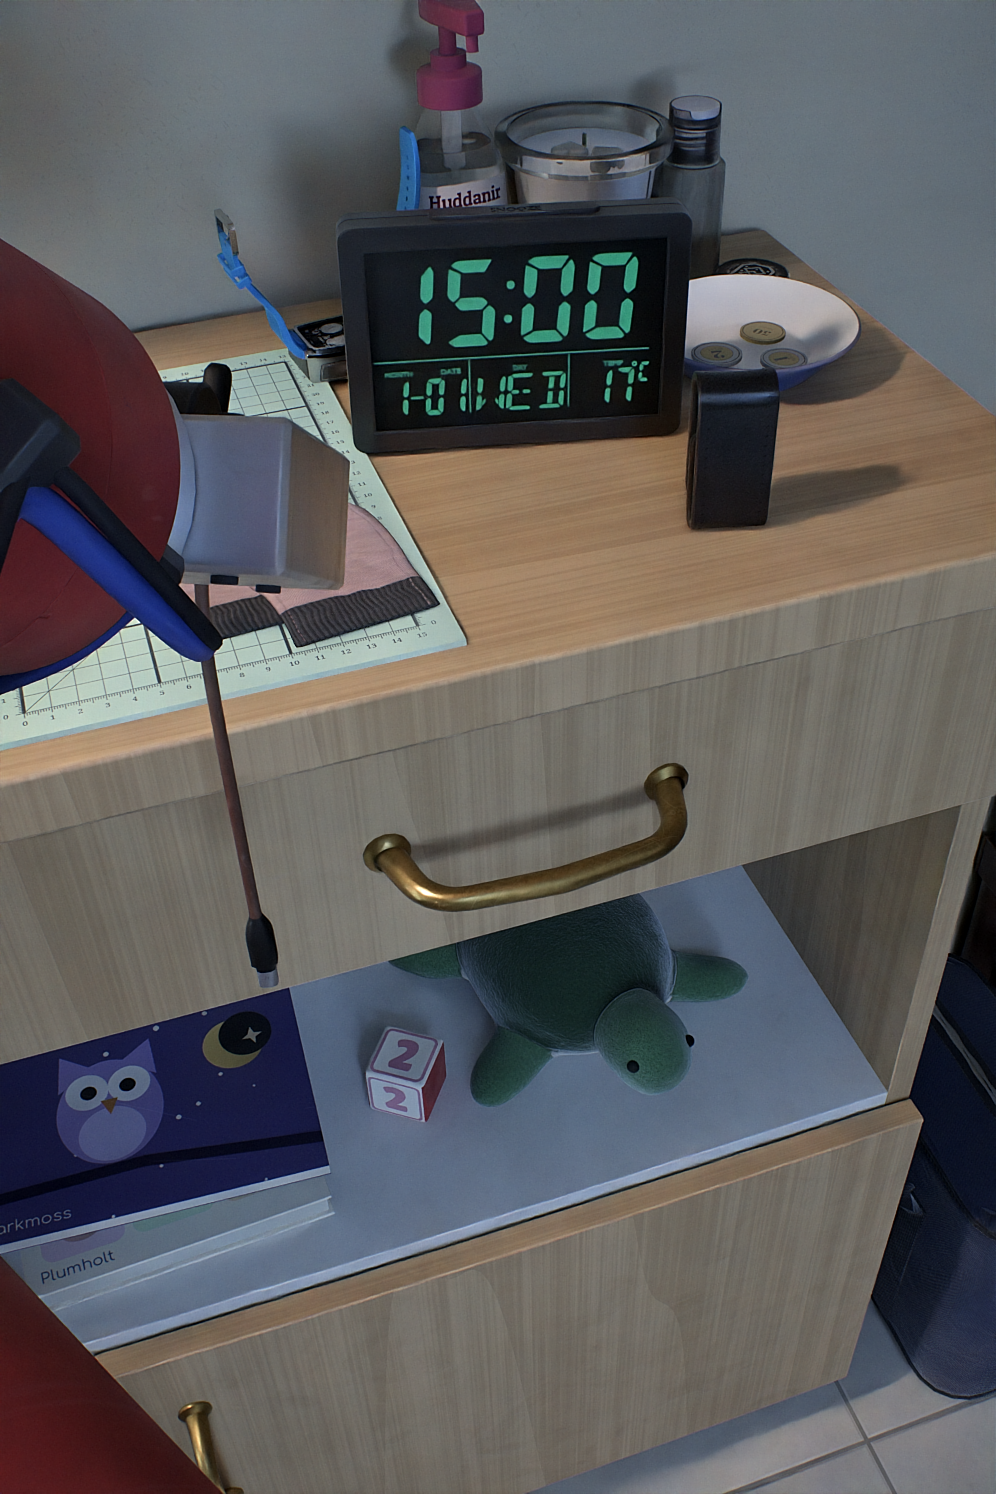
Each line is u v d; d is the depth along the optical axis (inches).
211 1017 36.03
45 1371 5.57
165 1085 34.54
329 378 28.25
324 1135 36.31
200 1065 34.95
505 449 26.42
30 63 26.94
